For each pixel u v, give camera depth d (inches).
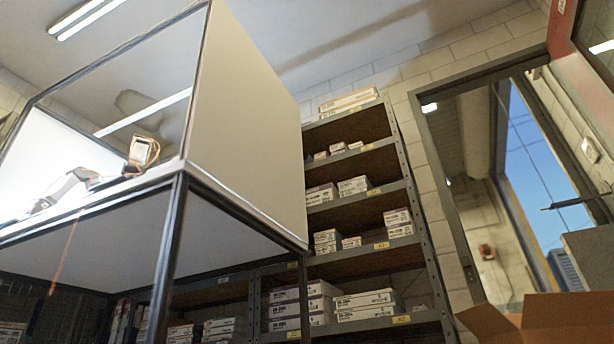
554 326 46.32
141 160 53.98
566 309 46.27
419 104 98.96
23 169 75.61
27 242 55.36
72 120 122.93
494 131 180.56
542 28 91.27
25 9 91.61
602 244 84.06
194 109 45.31
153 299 32.70
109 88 116.46
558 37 78.61
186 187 40.23
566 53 77.30
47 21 94.85
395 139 73.38
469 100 169.42
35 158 78.61
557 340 45.42
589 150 89.76
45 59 105.14
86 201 46.31
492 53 94.43
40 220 49.52
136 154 56.05
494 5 99.53
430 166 85.69
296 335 62.32
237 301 91.38
